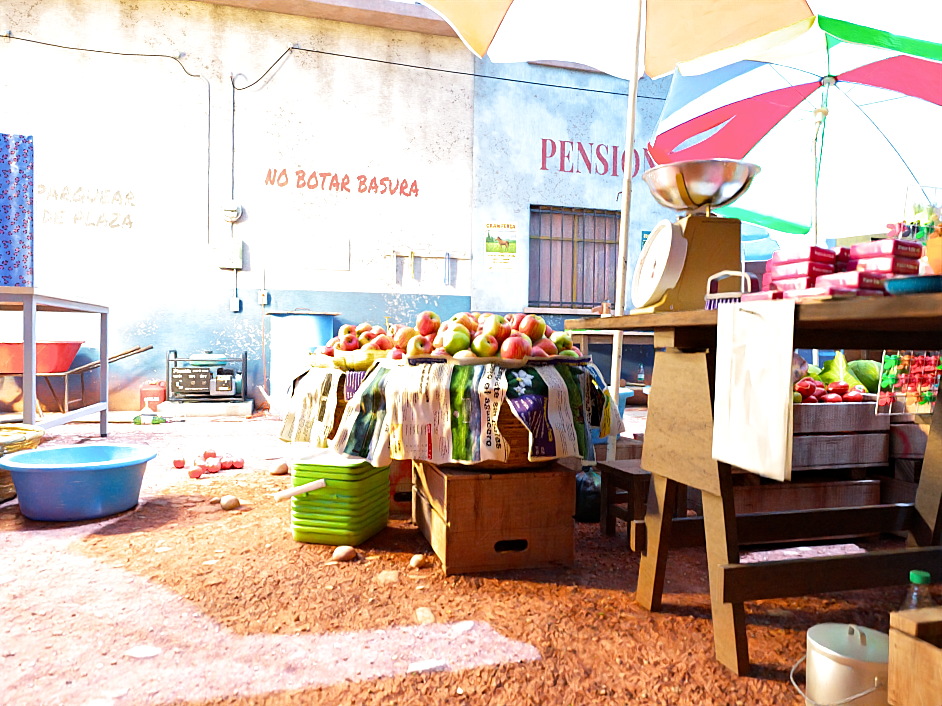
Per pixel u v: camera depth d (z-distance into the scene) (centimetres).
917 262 113.7
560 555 191.6
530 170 680.4
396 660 133.8
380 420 190.7
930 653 89.3
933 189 365.1
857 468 218.3
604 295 707.4
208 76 597.0
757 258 699.9
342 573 184.2
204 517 239.7
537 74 680.1
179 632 145.3
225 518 238.9
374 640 142.1
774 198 420.5
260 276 612.3
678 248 150.1
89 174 573.4
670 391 149.7
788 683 126.9
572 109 691.2
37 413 555.6
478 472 188.9
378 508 219.7
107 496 234.3
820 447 212.5
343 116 629.2
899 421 220.1
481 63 664.1
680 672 131.0
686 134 392.5
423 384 179.7
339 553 193.8
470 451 174.8
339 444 191.5
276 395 573.4
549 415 175.0
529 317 197.9
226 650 137.7
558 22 368.2
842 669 109.9
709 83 355.2
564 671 130.4
